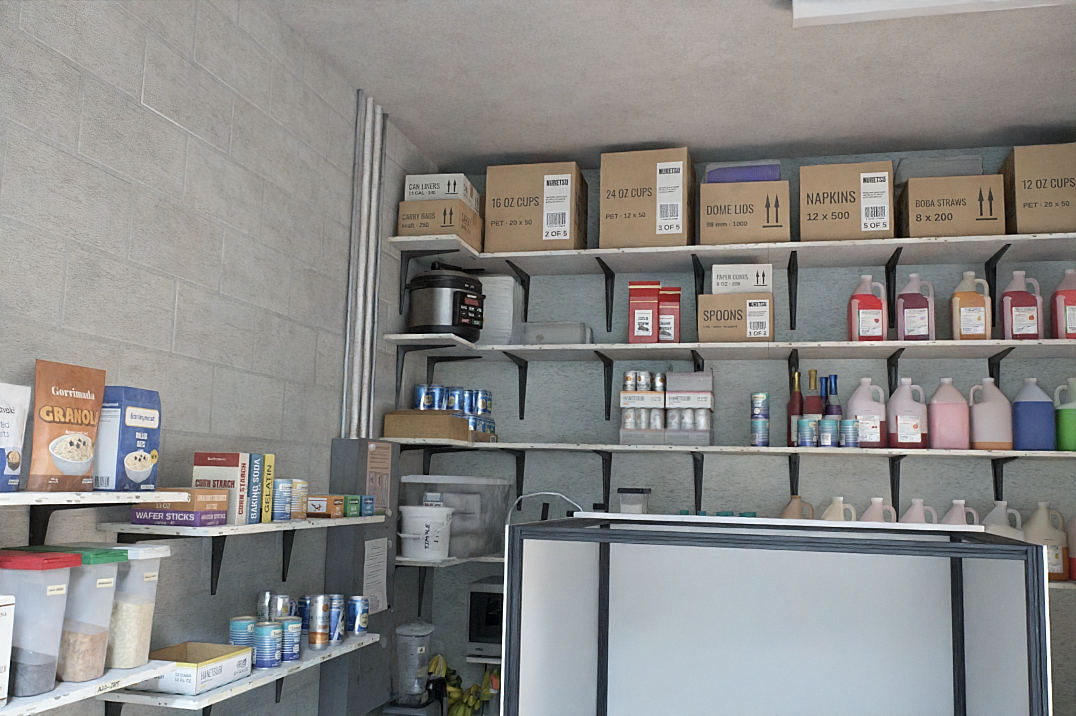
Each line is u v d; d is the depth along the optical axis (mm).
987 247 3737
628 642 3126
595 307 4384
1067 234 3564
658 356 4152
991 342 3583
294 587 3134
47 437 1749
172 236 2502
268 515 2435
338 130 3468
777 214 3872
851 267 4124
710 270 4267
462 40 3198
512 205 4149
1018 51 3162
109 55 2265
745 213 3900
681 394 3960
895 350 3791
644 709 3085
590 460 4300
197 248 2611
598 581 3142
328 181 3389
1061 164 3629
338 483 3370
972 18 2951
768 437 3816
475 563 4371
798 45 3167
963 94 3519
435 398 4058
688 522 3099
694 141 4080
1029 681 1876
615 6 2942
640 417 3999
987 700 2469
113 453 1925
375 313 3752
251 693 2867
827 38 3112
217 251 2706
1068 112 3655
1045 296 3917
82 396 1842
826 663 2951
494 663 3910
